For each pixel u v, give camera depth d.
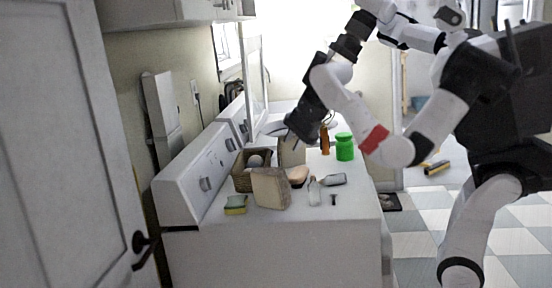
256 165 1.465
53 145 0.760
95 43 0.926
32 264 0.693
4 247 0.628
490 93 0.893
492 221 1.162
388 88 3.074
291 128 1.109
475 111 1.053
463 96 0.894
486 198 1.139
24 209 0.681
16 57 0.686
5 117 0.652
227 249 1.204
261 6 3.006
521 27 1.061
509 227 2.585
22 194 0.676
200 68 2.085
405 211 2.948
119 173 0.987
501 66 0.873
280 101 3.169
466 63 0.902
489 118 1.050
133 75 1.346
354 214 1.147
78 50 0.859
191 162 1.301
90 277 0.844
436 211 2.894
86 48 0.889
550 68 0.976
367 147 0.945
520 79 0.973
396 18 1.442
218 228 1.186
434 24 5.677
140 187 1.334
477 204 1.155
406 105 5.585
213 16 1.281
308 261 1.182
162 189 1.169
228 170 1.596
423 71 5.910
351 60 1.300
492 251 2.361
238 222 1.184
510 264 2.230
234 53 3.007
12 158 0.660
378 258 1.150
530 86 1.004
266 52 3.106
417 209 2.955
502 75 0.866
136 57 1.377
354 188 1.318
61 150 0.782
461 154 3.913
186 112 1.828
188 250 1.223
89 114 0.895
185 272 1.249
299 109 1.055
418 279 2.195
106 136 0.942
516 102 1.026
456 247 1.259
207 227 1.190
